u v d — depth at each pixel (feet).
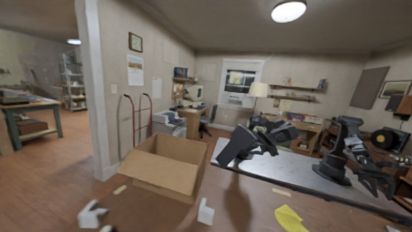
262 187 2.300
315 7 4.836
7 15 9.005
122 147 5.975
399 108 5.894
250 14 5.748
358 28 5.966
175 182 1.541
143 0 5.479
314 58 9.413
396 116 6.428
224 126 12.792
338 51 8.861
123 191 1.935
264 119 1.549
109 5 4.410
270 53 10.298
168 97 9.037
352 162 6.526
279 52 10.078
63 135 8.593
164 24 7.258
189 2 5.340
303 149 9.658
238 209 1.841
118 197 1.833
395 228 1.804
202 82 12.748
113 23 4.638
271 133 1.611
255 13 5.631
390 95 6.823
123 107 5.652
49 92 16.705
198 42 10.583
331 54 9.050
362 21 5.399
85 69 4.283
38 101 7.203
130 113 6.078
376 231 1.735
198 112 9.113
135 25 5.516
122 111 5.638
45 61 15.908
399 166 1.696
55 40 15.719
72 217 3.901
